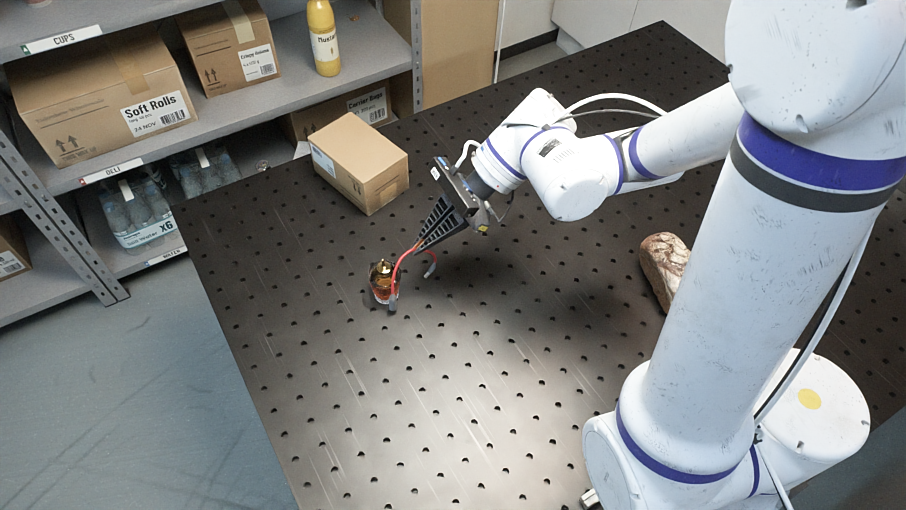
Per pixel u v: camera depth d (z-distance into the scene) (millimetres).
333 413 1089
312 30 1773
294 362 1147
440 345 1173
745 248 480
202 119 1782
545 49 2925
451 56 2206
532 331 1209
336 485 1015
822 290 493
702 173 1459
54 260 1973
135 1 1433
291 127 2168
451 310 1221
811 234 442
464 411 1095
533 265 1290
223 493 1684
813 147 400
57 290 1905
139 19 1428
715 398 606
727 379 581
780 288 485
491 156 1015
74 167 1659
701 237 533
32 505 1658
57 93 1537
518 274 1275
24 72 1584
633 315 1220
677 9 2163
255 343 1170
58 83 1560
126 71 1592
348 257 1295
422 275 1270
